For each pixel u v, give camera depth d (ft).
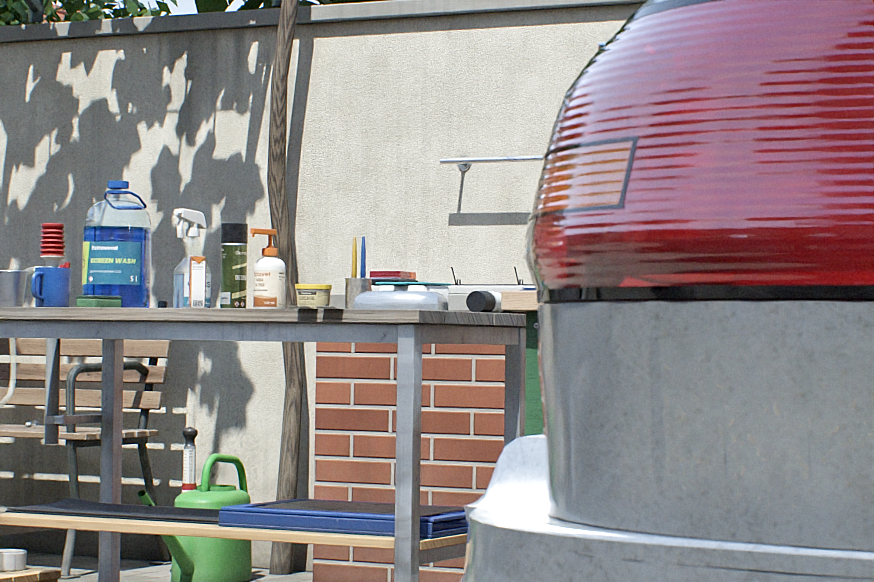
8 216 24.349
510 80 21.601
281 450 22.184
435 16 21.998
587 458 5.163
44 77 24.175
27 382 24.170
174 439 23.275
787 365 4.683
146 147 23.537
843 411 4.615
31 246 24.194
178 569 20.992
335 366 21.089
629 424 5.006
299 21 22.603
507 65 21.620
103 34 23.726
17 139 24.321
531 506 5.708
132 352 22.930
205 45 23.230
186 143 23.306
